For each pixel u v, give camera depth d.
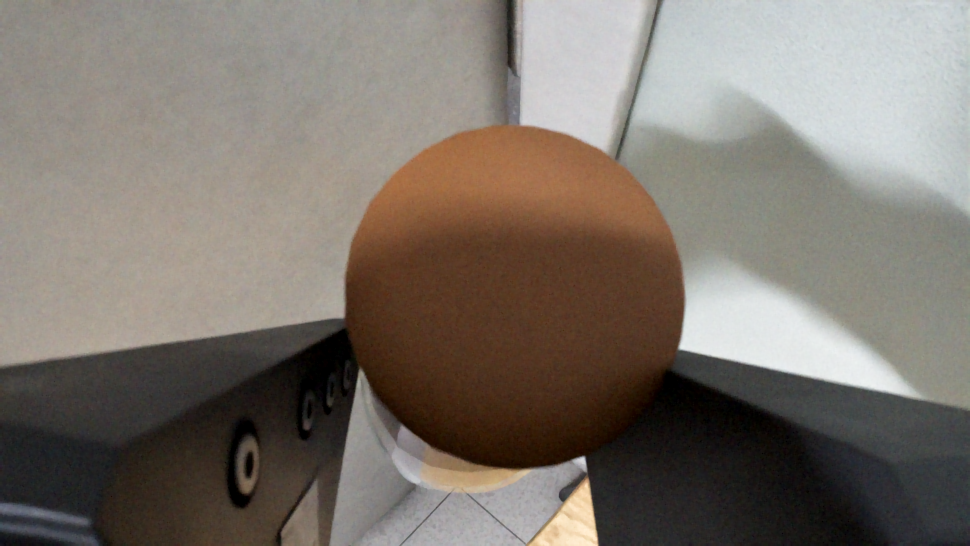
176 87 0.154
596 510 0.092
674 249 0.071
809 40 0.159
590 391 0.067
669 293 0.070
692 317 0.368
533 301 0.068
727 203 0.259
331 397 0.084
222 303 0.248
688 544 0.055
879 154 0.168
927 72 0.132
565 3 0.216
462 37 0.247
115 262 0.179
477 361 0.066
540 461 0.065
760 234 0.256
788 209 0.228
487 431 0.064
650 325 0.069
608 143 0.272
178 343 0.062
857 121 0.167
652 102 0.246
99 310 0.186
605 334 0.068
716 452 0.052
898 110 0.149
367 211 0.068
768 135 0.207
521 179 0.070
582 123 0.273
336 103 0.217
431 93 0.261
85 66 0.123
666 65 0.222
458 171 0.069
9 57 0.105
